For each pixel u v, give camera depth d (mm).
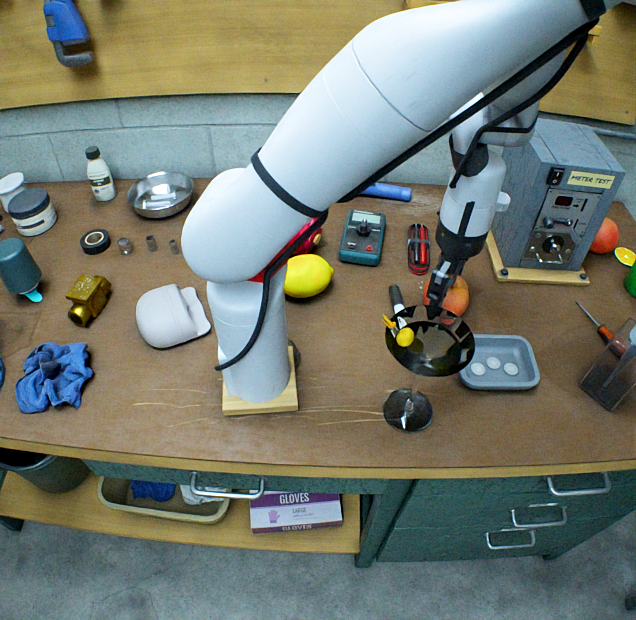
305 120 338
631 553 1298
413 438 654
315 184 367
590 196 747
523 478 718
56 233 947
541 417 677
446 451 641
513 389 696
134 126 987
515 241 833
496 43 259
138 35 814
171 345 742
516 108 428
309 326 789
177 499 1253
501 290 858
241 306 522
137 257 896
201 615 1192
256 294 528
